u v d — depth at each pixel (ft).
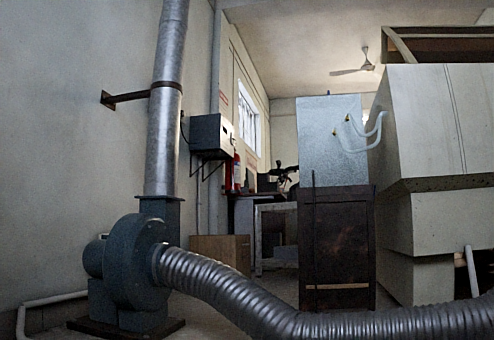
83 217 4.027
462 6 9.190
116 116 4.942
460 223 3.150
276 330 2.511
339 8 10.170
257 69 17.099
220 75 9.884
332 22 12.711
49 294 3.199
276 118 20.873
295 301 5.238
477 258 5.395
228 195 10.023
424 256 3.356
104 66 4.600
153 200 3.943
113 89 4.857
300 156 4.365
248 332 2.727
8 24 2.774
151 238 3.503
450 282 3.211
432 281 3.271
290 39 14.158
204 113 9.076
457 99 3.228
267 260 8.092
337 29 13.212
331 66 16.657
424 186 3.263
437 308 2.285
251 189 10.063
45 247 3.264
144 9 5.769
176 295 5.730
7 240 2.733
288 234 11.651
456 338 2.042
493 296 2.170
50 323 3.090
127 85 5.268
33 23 3.108
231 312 2.832
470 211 3.144
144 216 3.491
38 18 3.176
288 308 2.711
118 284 2.988
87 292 3.746
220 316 4.334
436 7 9.460
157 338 3.104
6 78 2.793
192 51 8.310
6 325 2.544
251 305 2.761
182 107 7.587
